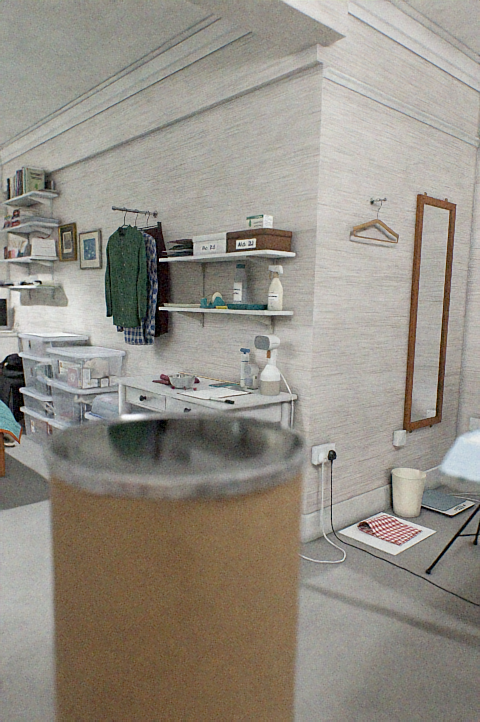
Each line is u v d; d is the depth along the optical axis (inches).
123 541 37.30
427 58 117.29
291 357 106.95
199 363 130.07
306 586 90.29
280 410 105.58
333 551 103.25
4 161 216.37
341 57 99.46
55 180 185.95
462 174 133.71
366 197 108.93
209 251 111.83
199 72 120.25
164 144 135.31
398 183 115.85
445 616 82.46
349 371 111.34
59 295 189.55
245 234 102.99
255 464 40.73
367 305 113.07
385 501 124.70
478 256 139.19
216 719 39.34
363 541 107.44
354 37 101.29
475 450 51.96
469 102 132.24
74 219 176.68
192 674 38.34
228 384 115.12
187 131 127.82
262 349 103.31
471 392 142.87
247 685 40.29
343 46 99.51
